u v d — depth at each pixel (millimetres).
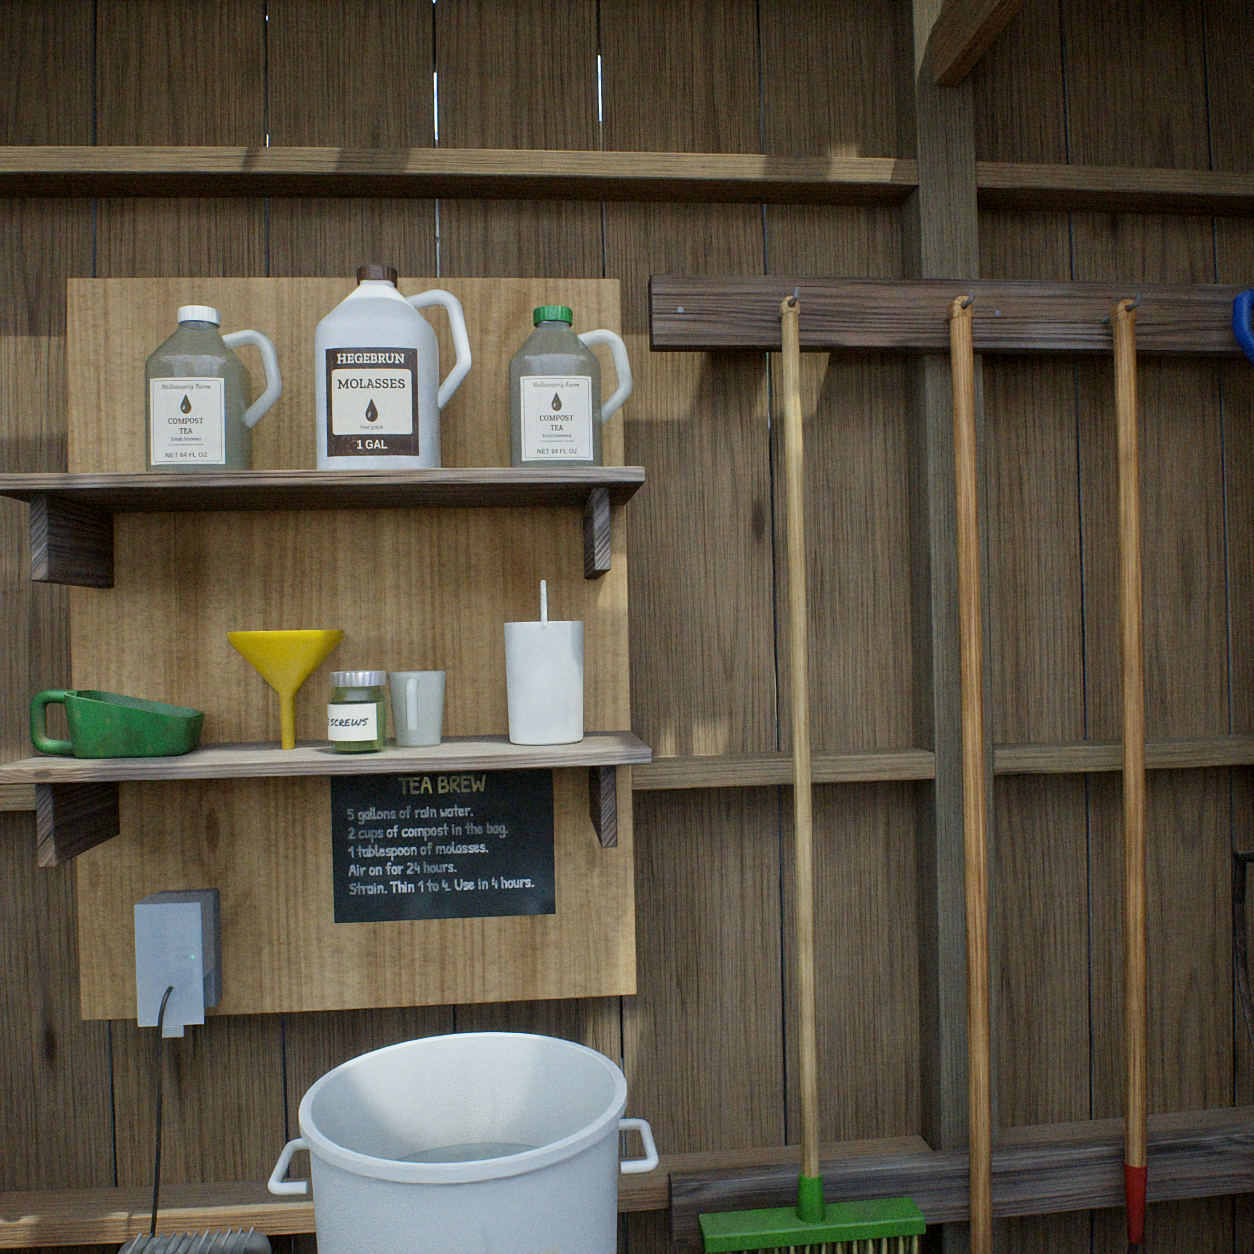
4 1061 1530
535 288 1506
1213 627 1716
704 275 1508
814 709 1651
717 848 1634
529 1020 1604
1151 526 1707
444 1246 997
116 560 1447
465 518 1494
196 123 1568
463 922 1488
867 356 1664
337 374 1288
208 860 1456
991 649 1679
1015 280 1552
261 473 1232
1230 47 1730
